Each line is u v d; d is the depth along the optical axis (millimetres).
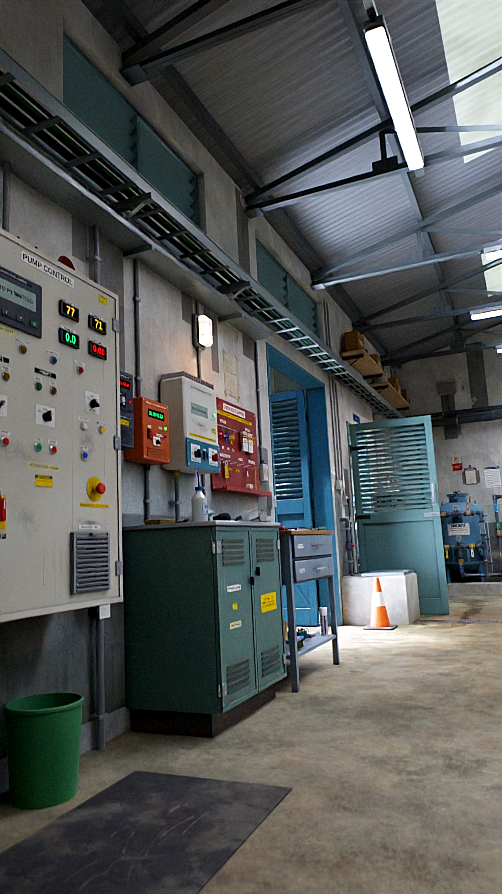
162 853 1635
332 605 4131
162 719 2732
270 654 3114
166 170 3913
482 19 3993
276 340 5143
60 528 2066
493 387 9451
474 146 4180
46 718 2008
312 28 3710
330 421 6364
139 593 2837
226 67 3788
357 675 3717
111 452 2369
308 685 3517
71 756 2052
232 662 2743
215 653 2650
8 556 1848
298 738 2567
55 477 2071
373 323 8244
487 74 4208
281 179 4715
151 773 2227
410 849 1606
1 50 2153
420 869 1507
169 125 3803
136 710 2790
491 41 4193
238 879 1501
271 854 1615
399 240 6354
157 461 3063
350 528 6269
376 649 4571
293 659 3388
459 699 3059
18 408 1951
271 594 3224
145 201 2960
